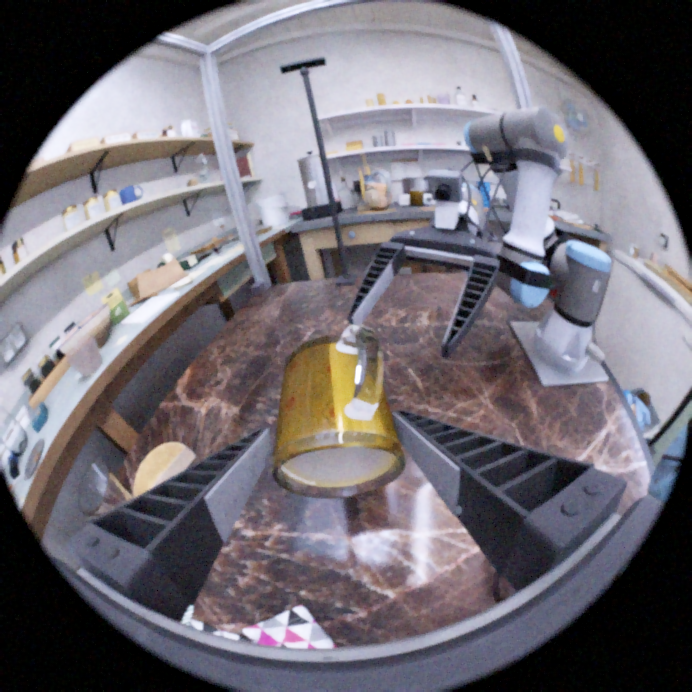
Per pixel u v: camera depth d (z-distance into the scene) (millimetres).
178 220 1044
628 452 137
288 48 686
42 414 202
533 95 558
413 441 97
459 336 161
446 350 161
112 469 625
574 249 216
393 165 1304
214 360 515
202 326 1336
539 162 145
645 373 451
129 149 471
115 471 638
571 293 247
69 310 494
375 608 130
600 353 231
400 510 218
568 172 864
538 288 224
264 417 360
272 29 466
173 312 524
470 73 642
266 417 359
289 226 1194
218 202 1353
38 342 347
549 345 310
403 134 1134
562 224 754
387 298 597
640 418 368
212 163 1193
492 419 279
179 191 794
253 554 190
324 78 897
